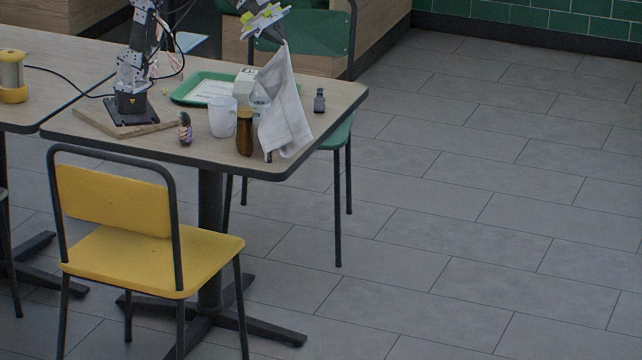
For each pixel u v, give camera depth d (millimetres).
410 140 6134
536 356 4570
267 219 5393
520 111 6486
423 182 5747
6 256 4560
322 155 5955
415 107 6484
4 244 4539
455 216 5475
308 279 4978
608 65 7089
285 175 3947
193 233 4239
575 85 6816
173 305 4670
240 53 6552
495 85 6777
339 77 6536
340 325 4701
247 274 4928
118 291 4853
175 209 3770
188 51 7051
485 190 5700
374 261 5117
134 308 4753
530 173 5866
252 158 4014
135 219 3839
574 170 5910
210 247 4158
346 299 4860
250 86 4325
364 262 5108
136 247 4151
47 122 4196
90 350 4505
